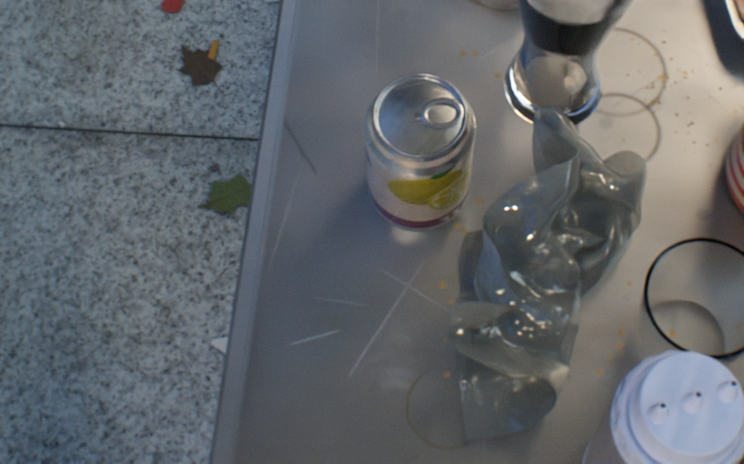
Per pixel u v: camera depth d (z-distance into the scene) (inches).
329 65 37.23
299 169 35.73
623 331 33.80
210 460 32.22
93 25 70.85
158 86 69.22
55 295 63.87
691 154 36.15
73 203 66.09
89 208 65.98
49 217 65.72
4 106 68.52
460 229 35.01
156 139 67.80
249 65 69.89
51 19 70.97
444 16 38.03
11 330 63.03
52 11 71.20
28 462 60.20
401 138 31.36
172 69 69.70
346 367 33.24
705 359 26.36
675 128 36.51
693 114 36.72
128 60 69.90
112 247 65.05
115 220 65.71
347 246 34.74
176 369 62.30
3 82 69.16
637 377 27.05
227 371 33.17
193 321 63.40
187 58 69.87
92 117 68.31
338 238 34.84
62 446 60.56
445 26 37.88
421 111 31.66
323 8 38.08
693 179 35.81
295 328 33.69
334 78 37.04
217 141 67.81
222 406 32.76
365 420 32.64
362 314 33.89
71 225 65.55
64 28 70.73
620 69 37.33
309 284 34.24
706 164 36.02
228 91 69.16
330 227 34.97
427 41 37.64
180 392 61.80
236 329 33.67
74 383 61.91
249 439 32.37
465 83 37.04
